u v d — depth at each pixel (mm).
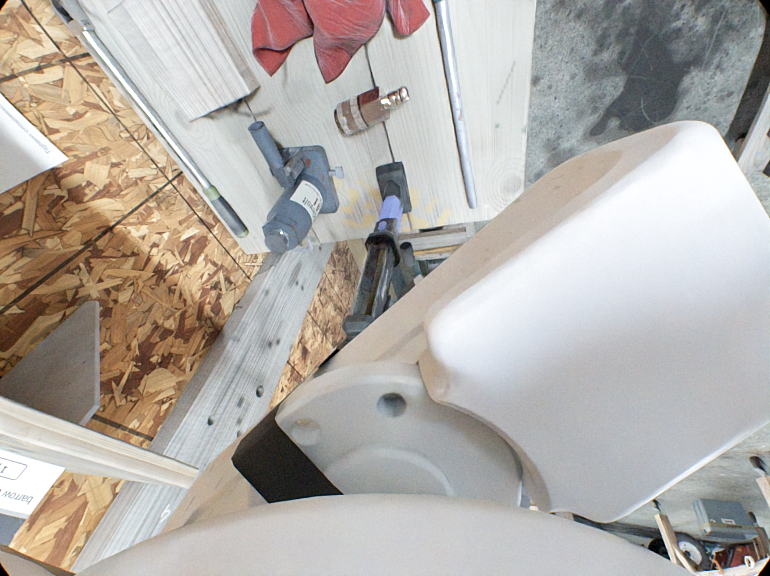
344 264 1414
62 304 455
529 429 53
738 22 955
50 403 333
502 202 568
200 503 102
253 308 751
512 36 397
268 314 794
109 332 506
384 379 60
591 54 1061
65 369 368
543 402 52
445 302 53
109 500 494
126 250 539
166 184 617
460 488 67
